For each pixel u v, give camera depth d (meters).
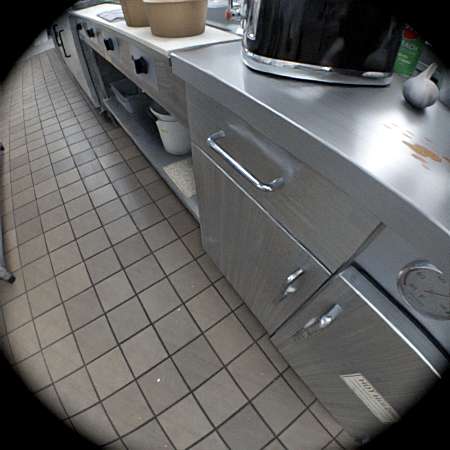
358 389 0.429
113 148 1.682
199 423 0.748
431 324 0.267
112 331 0.931
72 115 1.988
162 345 0.910
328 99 0.307
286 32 0.296
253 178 0.360
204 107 0.450
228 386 0.830
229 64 0.374
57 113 2.019
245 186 0.465
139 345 0.904
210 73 0.346
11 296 0.976
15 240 1.167
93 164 1.568
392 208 0.211
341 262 0.339
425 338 0.272
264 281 0.619
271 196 0.408
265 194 0.420
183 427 0.737
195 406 0.783
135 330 0.940
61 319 0.941
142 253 1.163
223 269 0.905
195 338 0.935
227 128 0.420
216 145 0.408
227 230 0.666
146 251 1.171
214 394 0.811
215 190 0.600
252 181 0.359
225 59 0.390
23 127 1.883
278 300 0.504
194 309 1.007
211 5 0.805
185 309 1.005
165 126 1.108
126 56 0.741
